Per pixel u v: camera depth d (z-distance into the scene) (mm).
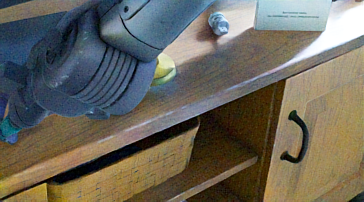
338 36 1054
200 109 865
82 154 754
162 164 982
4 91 472
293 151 1112
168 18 365
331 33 1061
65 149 744
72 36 385
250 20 1078
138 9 364
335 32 1066
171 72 894
